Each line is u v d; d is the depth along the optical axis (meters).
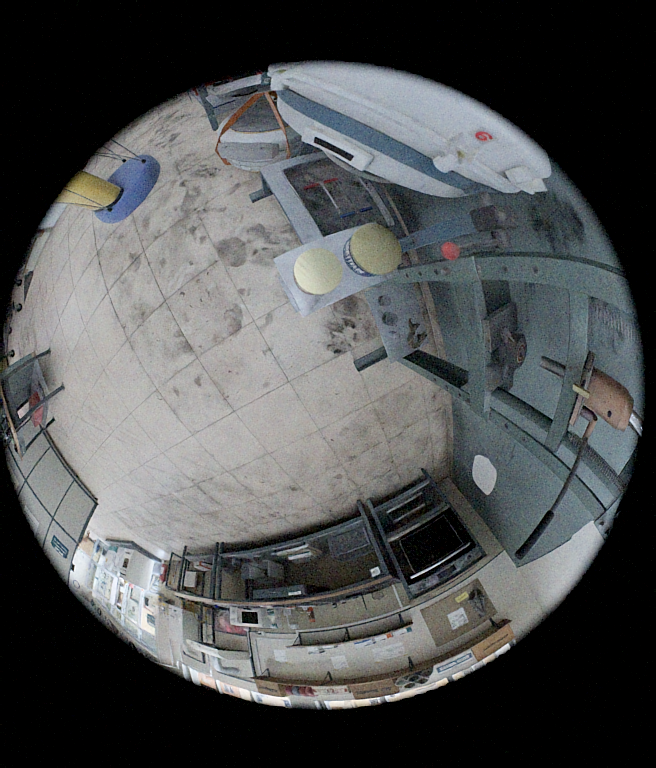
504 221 0.145
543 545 0.374
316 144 0.150
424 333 0.903
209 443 1.235
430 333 1.212
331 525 1.893
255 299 0.961
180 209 0.639
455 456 1.633
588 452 0.122
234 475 1.379
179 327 0.926
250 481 1.428
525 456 0.672
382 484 1.727
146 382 0.987
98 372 0.851
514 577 0.530
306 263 0.287
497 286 0.341
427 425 1.531
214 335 0.988
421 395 1.393
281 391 1.185
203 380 1.069
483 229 0.189
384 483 1.727
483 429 1.058
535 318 0.422
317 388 1.219
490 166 0.071
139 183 0.351
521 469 0.714
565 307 0.258
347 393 1.270
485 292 0.394
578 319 0.111
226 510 1.542
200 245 0.776
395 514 1.725
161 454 1.201
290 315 1.029
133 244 0.630
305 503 1.641
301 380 1.182
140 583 1.196
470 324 0.407
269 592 1.075
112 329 0.793
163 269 0.770
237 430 1.234
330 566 1.676
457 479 1.738
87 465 1.076
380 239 0.281
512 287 0.468
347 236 0.322
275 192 0.534
